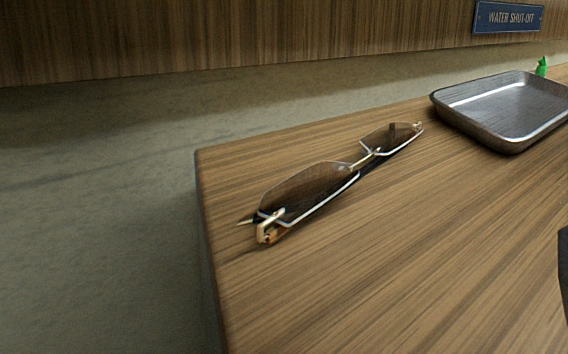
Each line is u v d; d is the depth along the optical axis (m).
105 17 0.166
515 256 0.165
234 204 0.170
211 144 0.230
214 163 0.198
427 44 0.348
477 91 0.377
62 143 0.176
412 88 0.370
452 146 0.263
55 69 0.157
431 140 0.267
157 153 0.208
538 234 0.182
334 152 0.229
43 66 0.154
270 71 0.248
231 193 0.177
